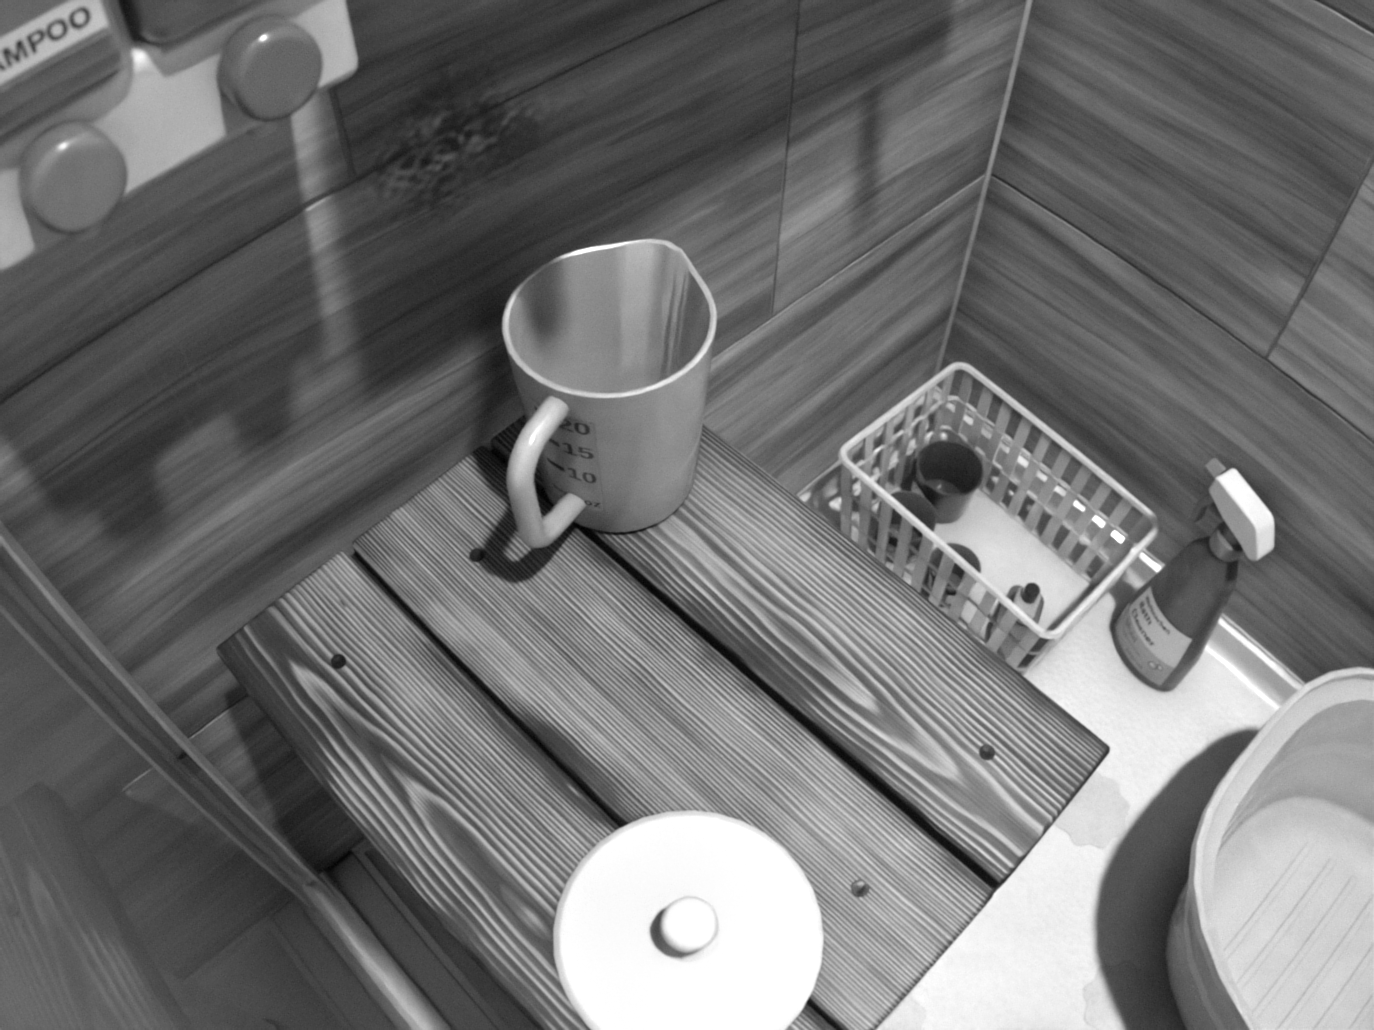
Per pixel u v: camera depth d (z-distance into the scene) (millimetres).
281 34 310
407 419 617
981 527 1145
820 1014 474
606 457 539
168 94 310
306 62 323
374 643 569
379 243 515
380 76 449
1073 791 521
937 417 1139
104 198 302
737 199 707
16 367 405
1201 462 954
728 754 535
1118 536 1101
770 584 589
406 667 562
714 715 547
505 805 521
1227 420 901
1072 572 1113
